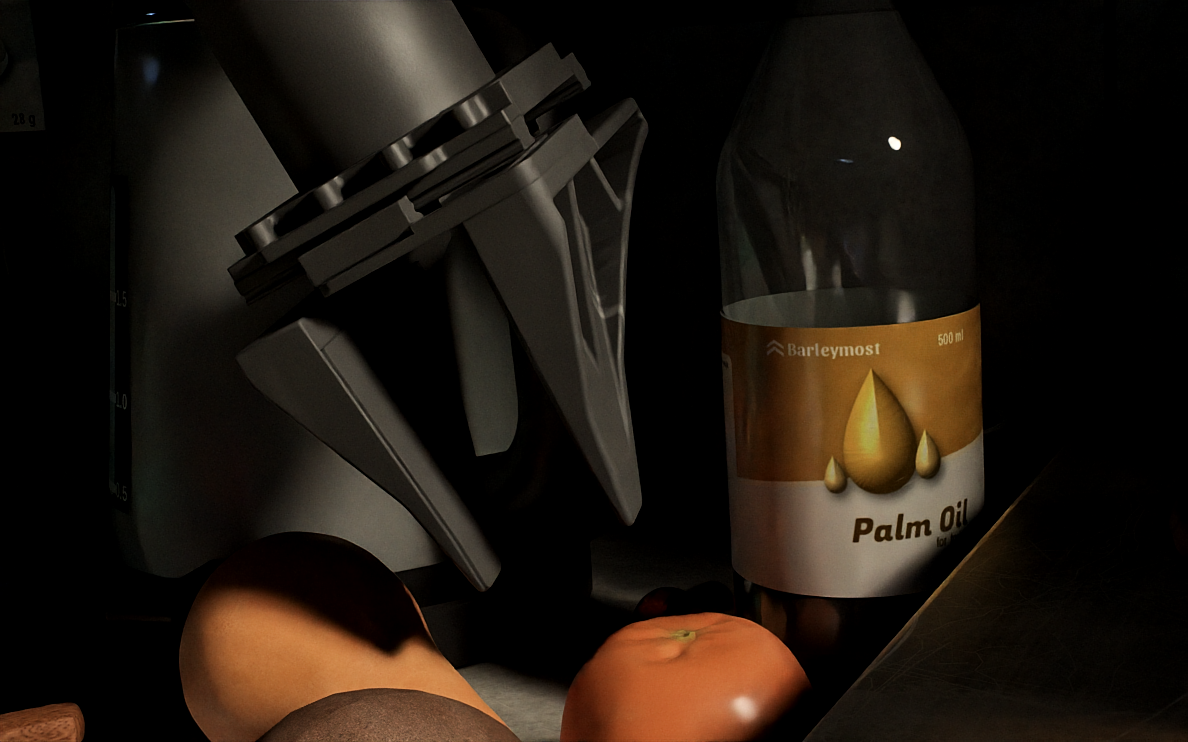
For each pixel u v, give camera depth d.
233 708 0.444
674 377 0.690
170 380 0.551
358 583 0.455
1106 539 0.349
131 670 0.560
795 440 0.446
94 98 0.812
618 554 0.667
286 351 0.402
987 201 0.617
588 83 0.459
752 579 0.465
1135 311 0.599
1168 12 0.577
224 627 0.446
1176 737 0.251
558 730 0.498
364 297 0.431
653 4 0.678
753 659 0.407
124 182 0.562
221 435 0.544
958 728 0.260
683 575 0.635
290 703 0.436
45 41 0.821
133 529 0.569
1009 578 0.328
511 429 0.580
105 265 0.827
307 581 0.450
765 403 0.450
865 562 0.445
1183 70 0.577
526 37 0.506
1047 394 0.619
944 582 0.330
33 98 0.762
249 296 0.408
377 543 0.546
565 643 0.571
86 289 0.836
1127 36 0.584
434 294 0.464
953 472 0.449
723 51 0.656
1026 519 0.366
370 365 0.414
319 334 0.404
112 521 0.589
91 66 0.810
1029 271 0.614
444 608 0.545
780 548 0.454
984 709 0.266
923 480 0.444
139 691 0.551
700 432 0.689
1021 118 0.606
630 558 0.661
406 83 0.404
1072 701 0.267
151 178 0.551
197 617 0.455
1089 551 0.342
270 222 0.407
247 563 0.457
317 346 0.400
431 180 0.387
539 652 0.564
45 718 0.484
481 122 0.380
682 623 0.426
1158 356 0.598
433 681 0.433
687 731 0.394
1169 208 0.587
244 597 0.448
